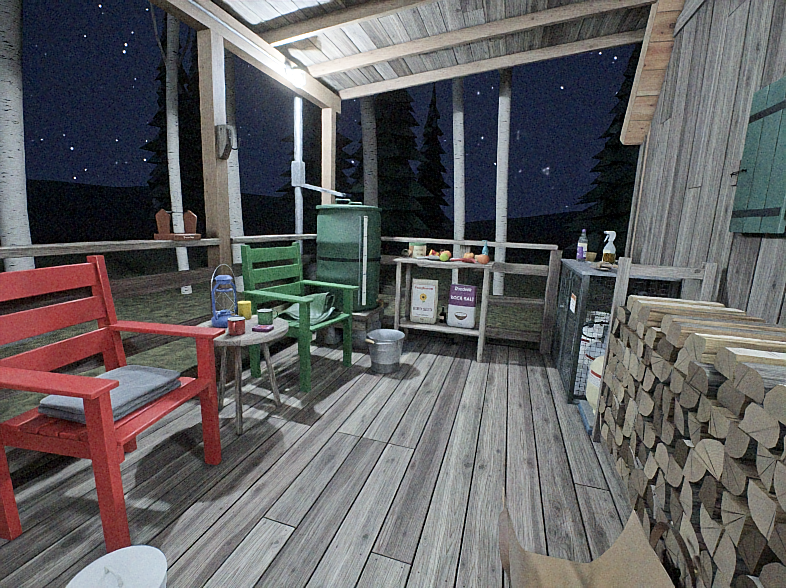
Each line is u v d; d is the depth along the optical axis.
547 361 3.029
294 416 2.051
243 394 2.269
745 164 1.434
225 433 1.846
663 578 0.903
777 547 0.637
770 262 1.318
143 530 1.245
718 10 1.814
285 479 1.535
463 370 2.780
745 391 0.788
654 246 2.419
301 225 3.369
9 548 1.140
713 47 1.844
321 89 3.196
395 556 1.194
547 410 2.207
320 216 3.016
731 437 0.795
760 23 1.468
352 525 1.313
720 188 1.689
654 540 0.975
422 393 2.376
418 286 3.154
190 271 2.080
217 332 1.510
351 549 1.214
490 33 2.593
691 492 0.939
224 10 2.228
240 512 1.349
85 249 1.492
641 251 2.647
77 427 1.134
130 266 7.711
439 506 1.419
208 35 2.013
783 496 0.639
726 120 1.677
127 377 1.349
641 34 2.788
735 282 1.517
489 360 3.009
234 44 2.188
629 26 2.742
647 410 1.273
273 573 1.116
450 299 3.099
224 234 2.262
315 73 3.037
